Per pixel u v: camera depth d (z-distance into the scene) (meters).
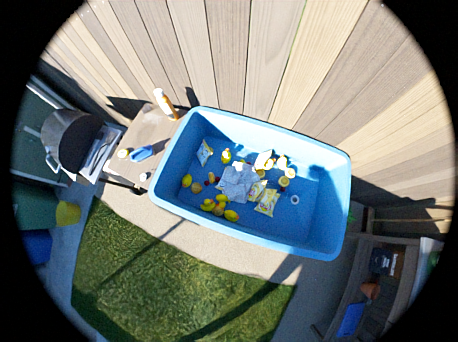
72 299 0.801
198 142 0.896
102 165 0.614
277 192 0.828
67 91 0.958
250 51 0.360
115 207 1.287
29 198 0.742
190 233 1.223
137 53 0.441
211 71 0.485
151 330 0.832
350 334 0.569
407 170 0.470
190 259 1.142
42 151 0.879
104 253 1.105
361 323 0.610
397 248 0.745
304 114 0.535
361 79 0.282
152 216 1.269
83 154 0.618
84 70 0.577
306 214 0.780
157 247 1.161
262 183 0.739
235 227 0.566
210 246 1.185
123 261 1.096
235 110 0.682
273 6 0.210
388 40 0.147
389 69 0.203
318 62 0.309
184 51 0.413
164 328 0.857
